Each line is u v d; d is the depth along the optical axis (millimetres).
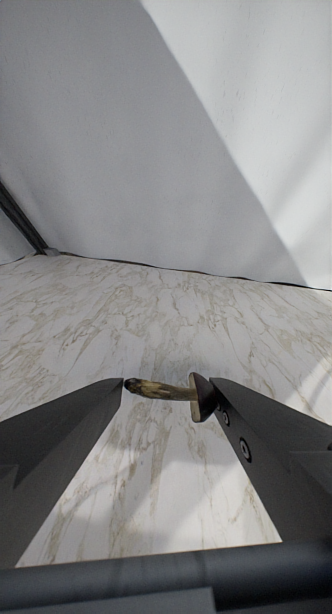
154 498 108
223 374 193
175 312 290
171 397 83
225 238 363
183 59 184
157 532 97
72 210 359
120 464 120
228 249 383
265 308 334
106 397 72
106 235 415
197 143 241
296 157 236
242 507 109
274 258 386
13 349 193
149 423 144
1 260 377
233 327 270
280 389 184
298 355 231
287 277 451
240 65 185
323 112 200
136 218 367
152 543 94
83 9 172
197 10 160
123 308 284
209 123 223
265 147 233
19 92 222
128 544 93
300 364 218
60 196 337
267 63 182
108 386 83
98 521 98
